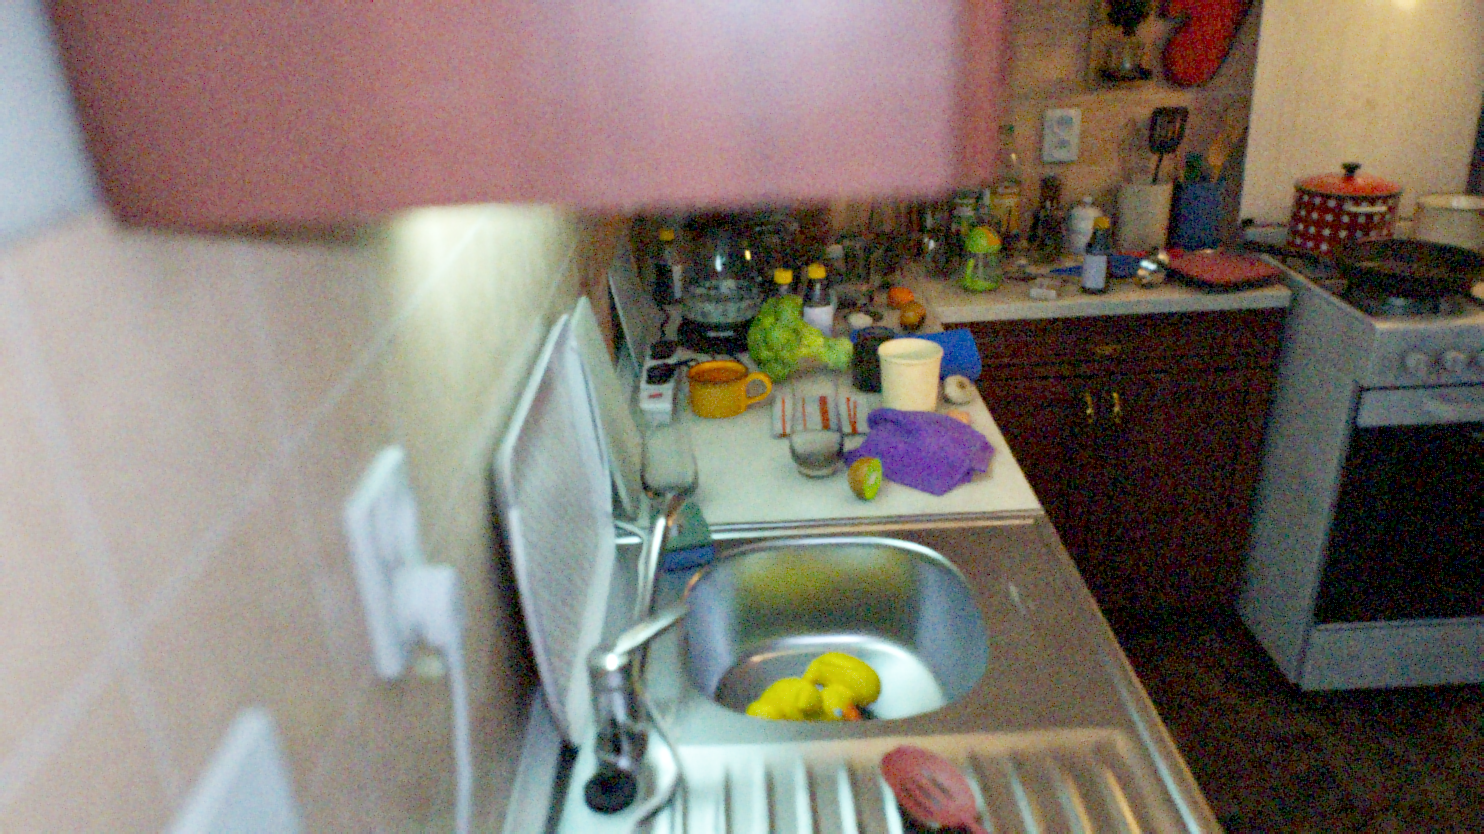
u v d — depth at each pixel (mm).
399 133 368
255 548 475
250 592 468
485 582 878
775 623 1391
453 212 380
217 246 453
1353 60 2290
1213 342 2209
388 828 626
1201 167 2449
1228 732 2233
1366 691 2331
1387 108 2325
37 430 333
